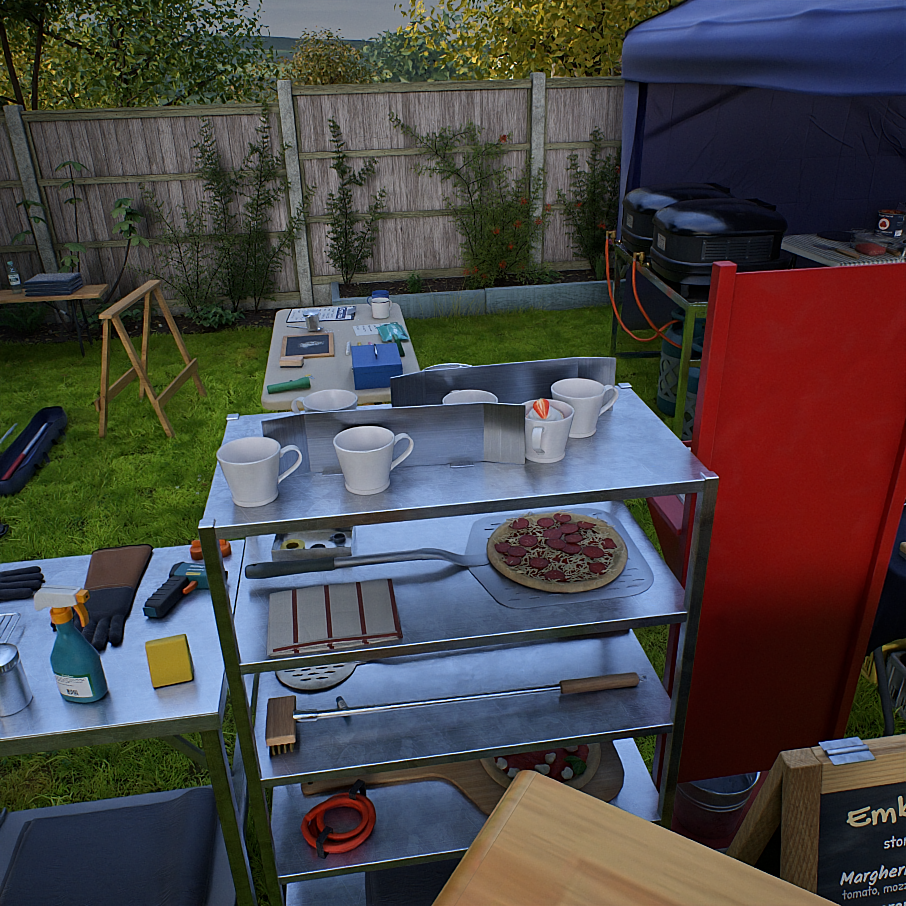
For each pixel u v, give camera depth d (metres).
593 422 1.467
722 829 2.039
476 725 1.565
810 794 1.086
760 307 1.369
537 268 6.765
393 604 1.461
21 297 5.379
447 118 6.205
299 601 1.473
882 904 1.151
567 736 1.535
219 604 1.280
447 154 6.321
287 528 1.242
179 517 3.577
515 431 1.359
